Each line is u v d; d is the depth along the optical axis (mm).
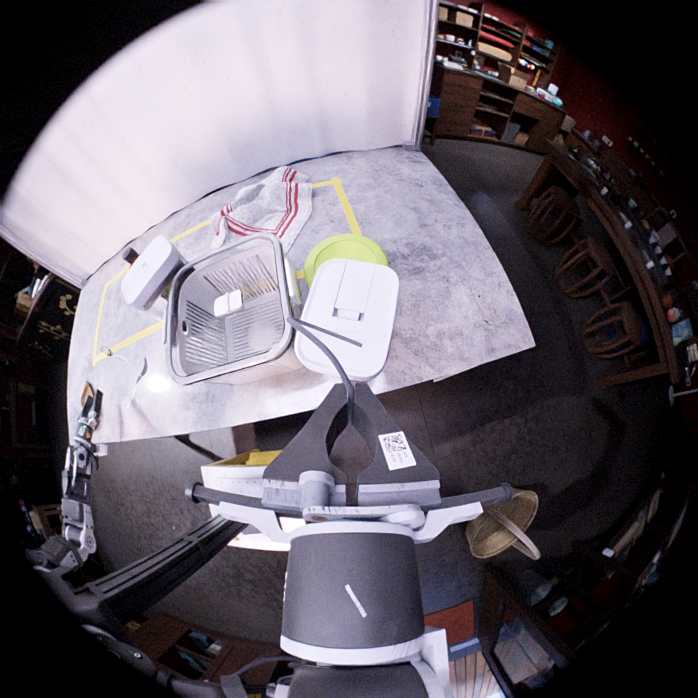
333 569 56
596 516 808
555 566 760
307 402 432
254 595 882
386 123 513
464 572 873
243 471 655
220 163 513
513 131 1436
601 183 649
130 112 169
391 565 58
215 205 586
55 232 290
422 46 206
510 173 1547
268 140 499
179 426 432
